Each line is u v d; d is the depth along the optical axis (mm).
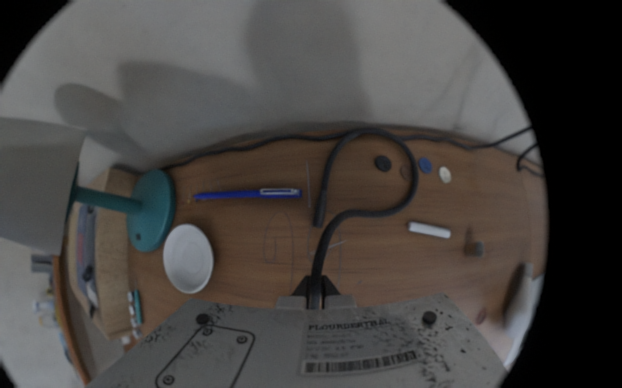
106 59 76
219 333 54
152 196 241
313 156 179
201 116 218
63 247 801
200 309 70
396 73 98
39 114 78
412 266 126
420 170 129
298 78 147
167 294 236
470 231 94
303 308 70
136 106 168
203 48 104
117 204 200
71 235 452
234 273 197
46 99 67
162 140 269
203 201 227
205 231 220
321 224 159
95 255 280
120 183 332
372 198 151
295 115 216
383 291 135
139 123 207
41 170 62
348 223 158
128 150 281
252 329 55
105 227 297
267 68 136
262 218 193
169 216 235
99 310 265
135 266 278
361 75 121
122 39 62
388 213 135
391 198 143
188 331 55
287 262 177
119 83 118
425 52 51
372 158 153
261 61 126
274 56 119
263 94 178
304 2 53
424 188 127
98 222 285
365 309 52
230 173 216
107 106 147
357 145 161
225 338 51
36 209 64
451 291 98
